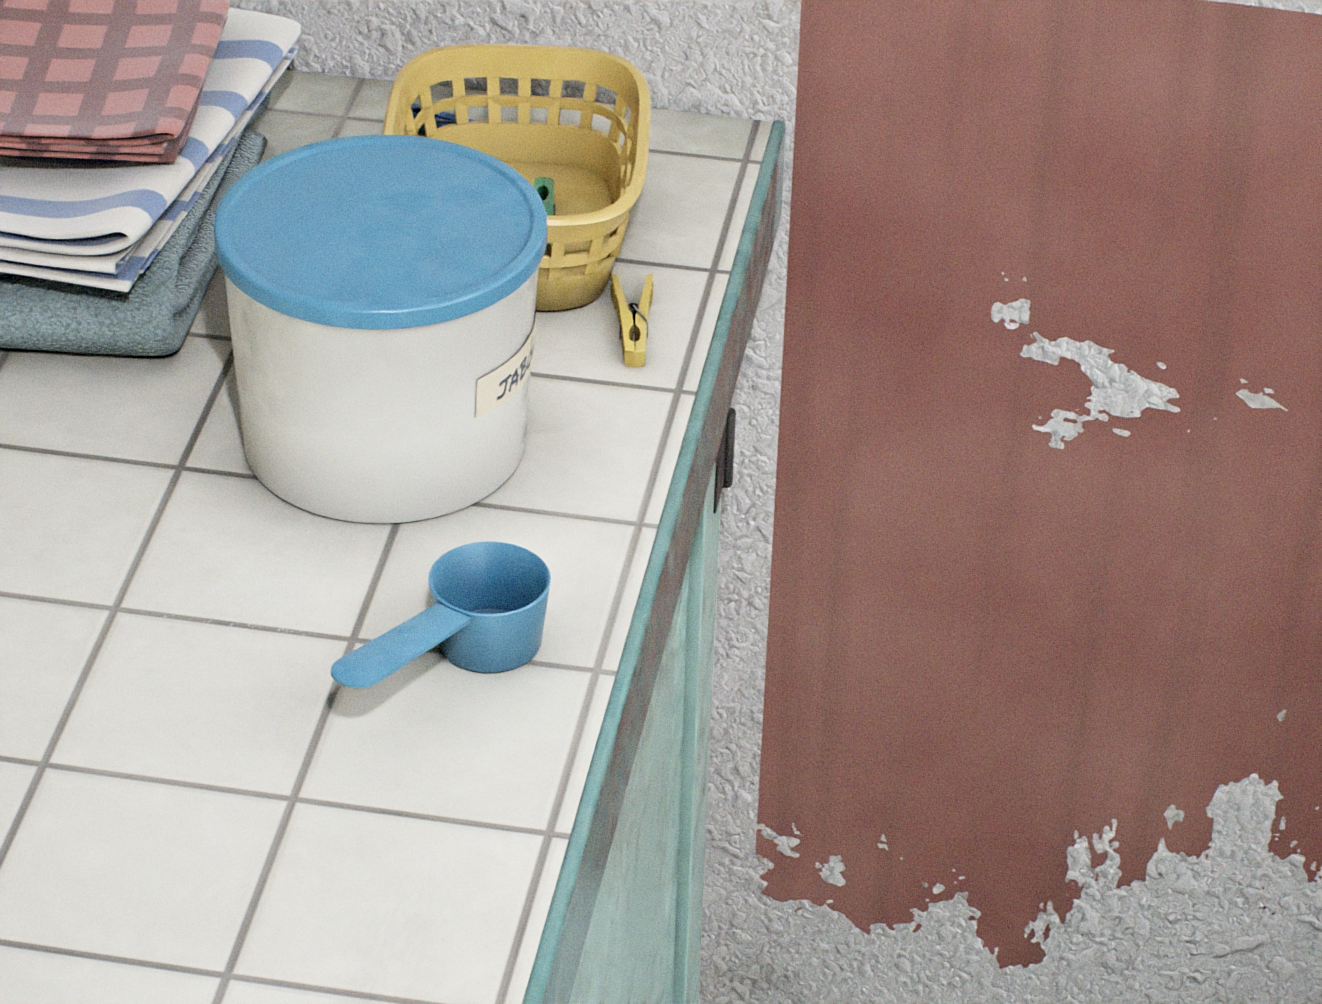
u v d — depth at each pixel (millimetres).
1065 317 2087
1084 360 2102
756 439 2171
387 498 1725
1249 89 1984
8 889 1529
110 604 1683
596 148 1980
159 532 1727
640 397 1825
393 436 1703
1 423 1793
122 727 1614
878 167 2051
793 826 2339
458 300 1664
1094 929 2348
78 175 1850
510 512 1747
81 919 1516
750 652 2264
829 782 2312
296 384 1695
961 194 2052
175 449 1780
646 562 1719
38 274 1803
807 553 2212
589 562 1718
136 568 1705
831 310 2110
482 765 1601
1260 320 2066
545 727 1623
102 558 1710
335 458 1713
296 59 2073
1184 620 2195
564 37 2036
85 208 1816
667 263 1922
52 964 1494
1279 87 1980
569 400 1821
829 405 2148
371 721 1623
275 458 1735
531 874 1547
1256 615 2184
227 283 1710
